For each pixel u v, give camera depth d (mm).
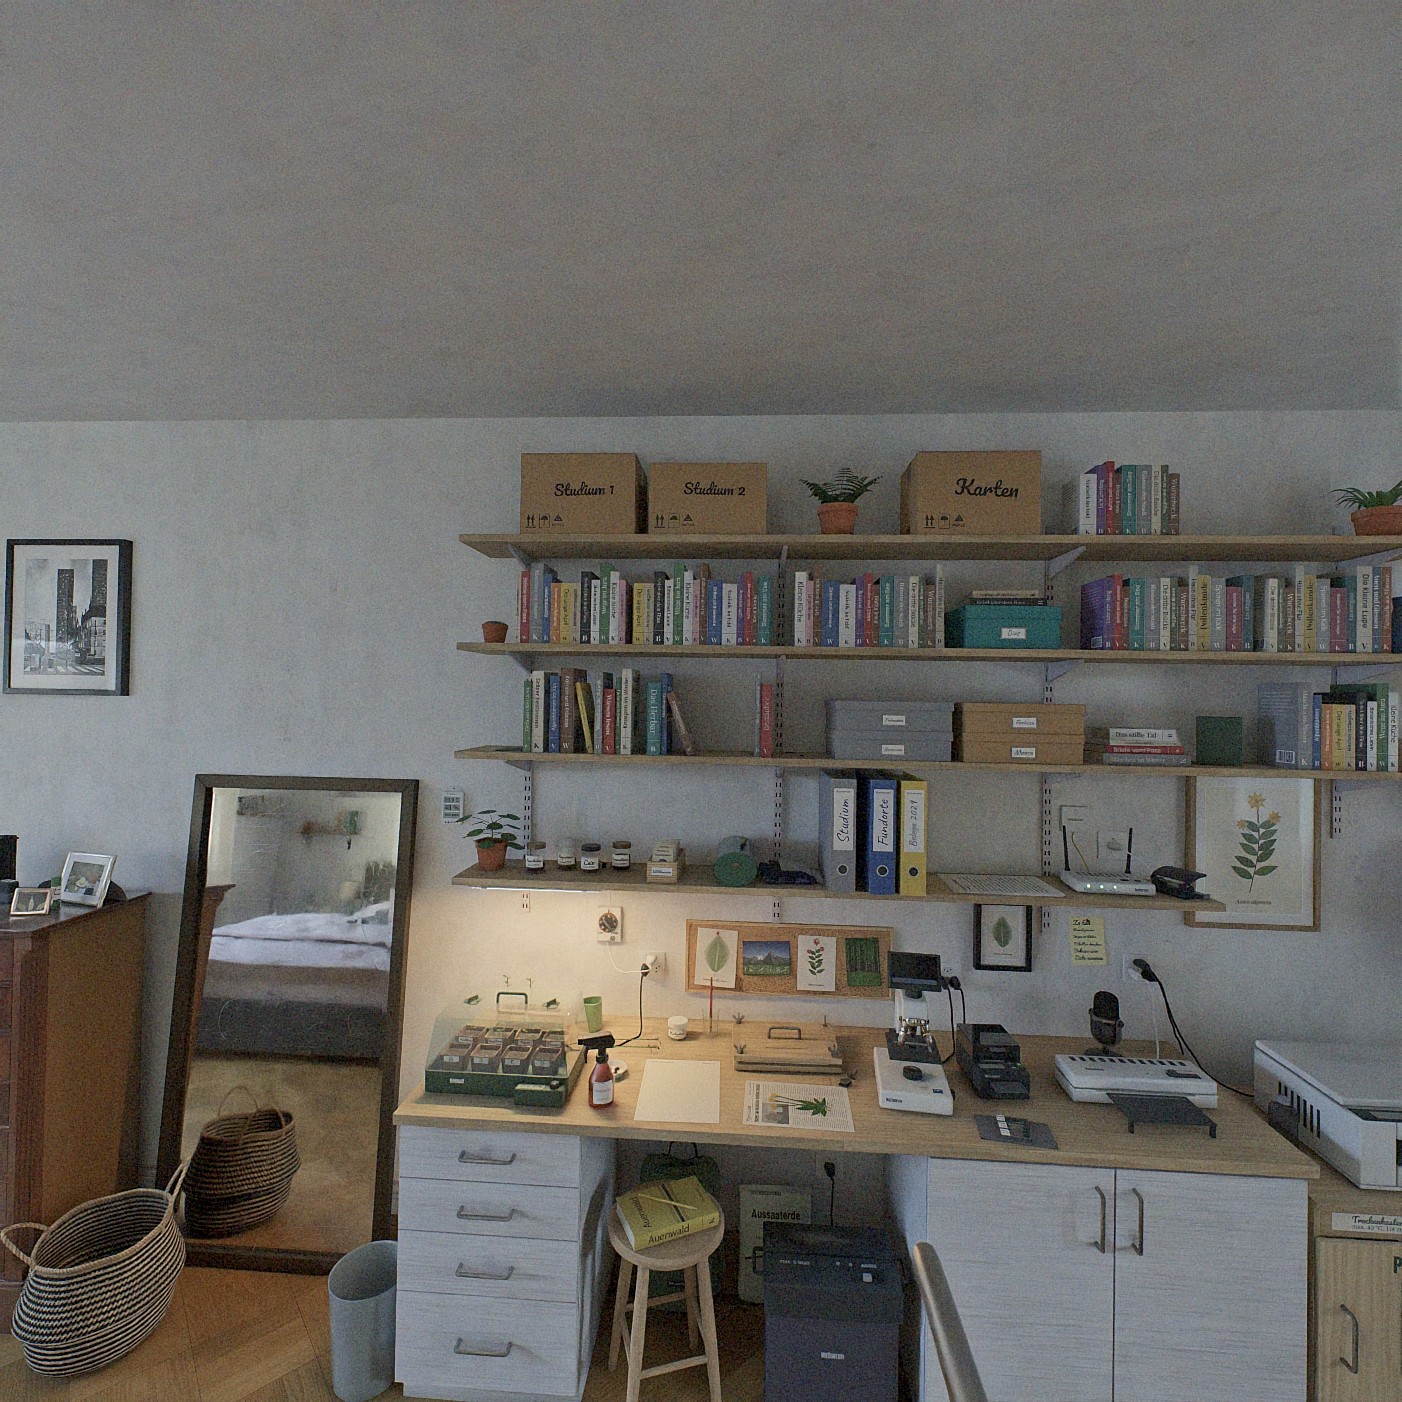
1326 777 1941
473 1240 1775
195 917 2361
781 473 2324
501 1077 1841
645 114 1132
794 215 1363
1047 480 2268
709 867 2275
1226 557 2158
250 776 2391
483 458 2390
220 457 2451
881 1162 2274
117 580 2441
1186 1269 1664
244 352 1955
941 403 2213
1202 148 1182
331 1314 1826
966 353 1892
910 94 1086
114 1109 2284
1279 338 1787
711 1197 1920
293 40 1013
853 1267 1808
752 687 2321
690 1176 2142
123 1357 1925
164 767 2449
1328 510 2212
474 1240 1775
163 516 2462
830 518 2084
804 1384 1751
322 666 2417
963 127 1147
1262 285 1563
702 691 2331
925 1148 1681
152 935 2444
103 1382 1855
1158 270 1516
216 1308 2082
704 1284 1778
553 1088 1804
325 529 2423
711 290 1619
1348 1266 1642
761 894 2037
